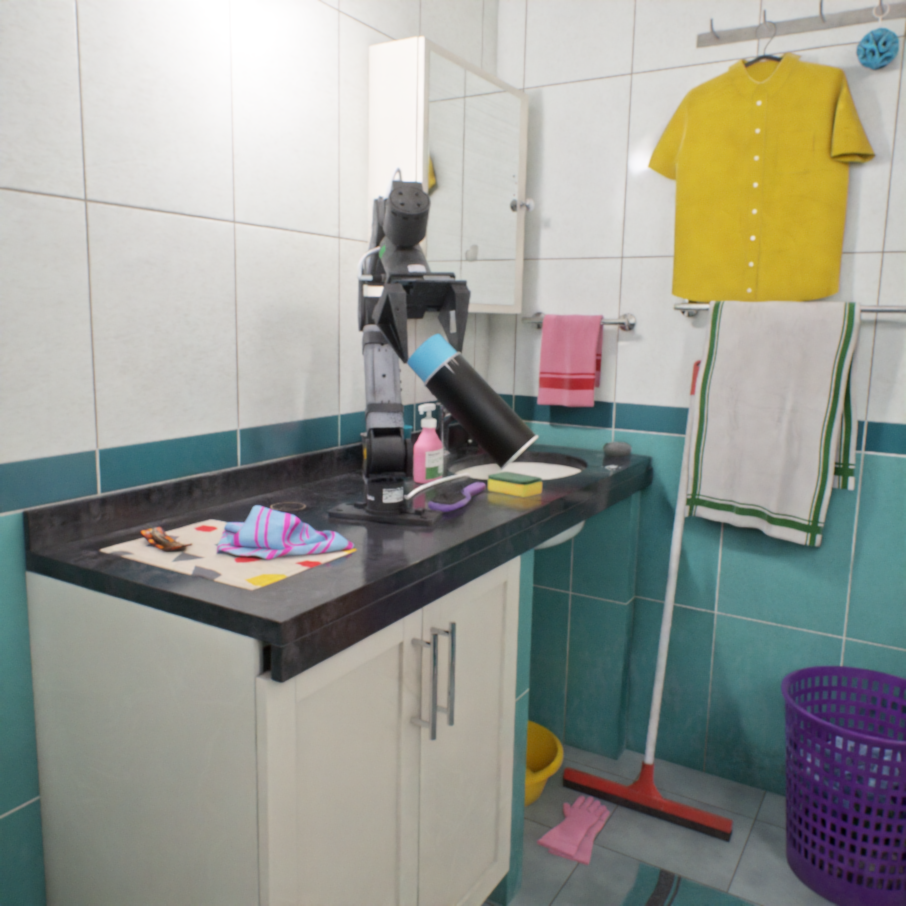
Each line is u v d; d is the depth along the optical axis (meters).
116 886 1.167
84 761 1.169
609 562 2.149
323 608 0.992
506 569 1.485
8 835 1.206
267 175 1.524
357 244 1.775
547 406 2.265
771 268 1.865
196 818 1.053
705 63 1.941
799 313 1.819
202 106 1.380
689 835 1.894
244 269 1.498
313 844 1.078
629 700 2.246
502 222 2.035
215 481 1.468
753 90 1.836
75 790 1.191
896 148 1.761
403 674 1.215
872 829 1.608
